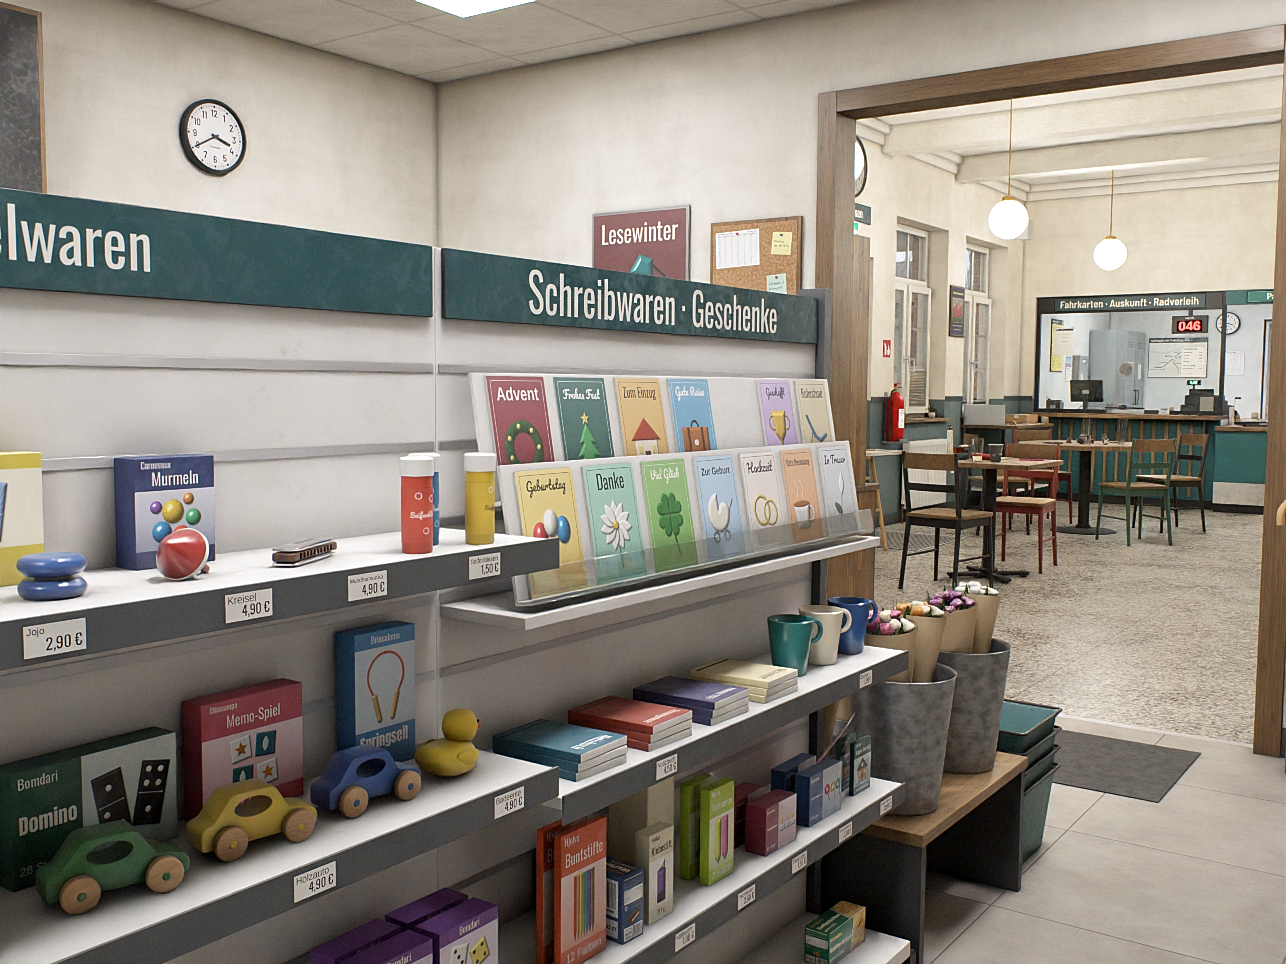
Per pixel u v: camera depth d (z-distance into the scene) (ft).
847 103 15.617
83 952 3.236
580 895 5.261
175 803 4.075
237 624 3.578
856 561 17.319
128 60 15.483
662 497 5.987
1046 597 23.134
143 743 3.965
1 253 3.629
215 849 3.849
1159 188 40.701
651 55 17.389
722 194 16.833
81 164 15.047
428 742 4.821
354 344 4.781
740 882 6.170
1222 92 28.575
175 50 16.012
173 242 4.090
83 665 3.925
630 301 6.207
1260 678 13.182
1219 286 39.892
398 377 4.978
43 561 3.349
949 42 14.844
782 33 16.157
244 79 16.891
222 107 16.548
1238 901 9.428
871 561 17.730
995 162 37.264
